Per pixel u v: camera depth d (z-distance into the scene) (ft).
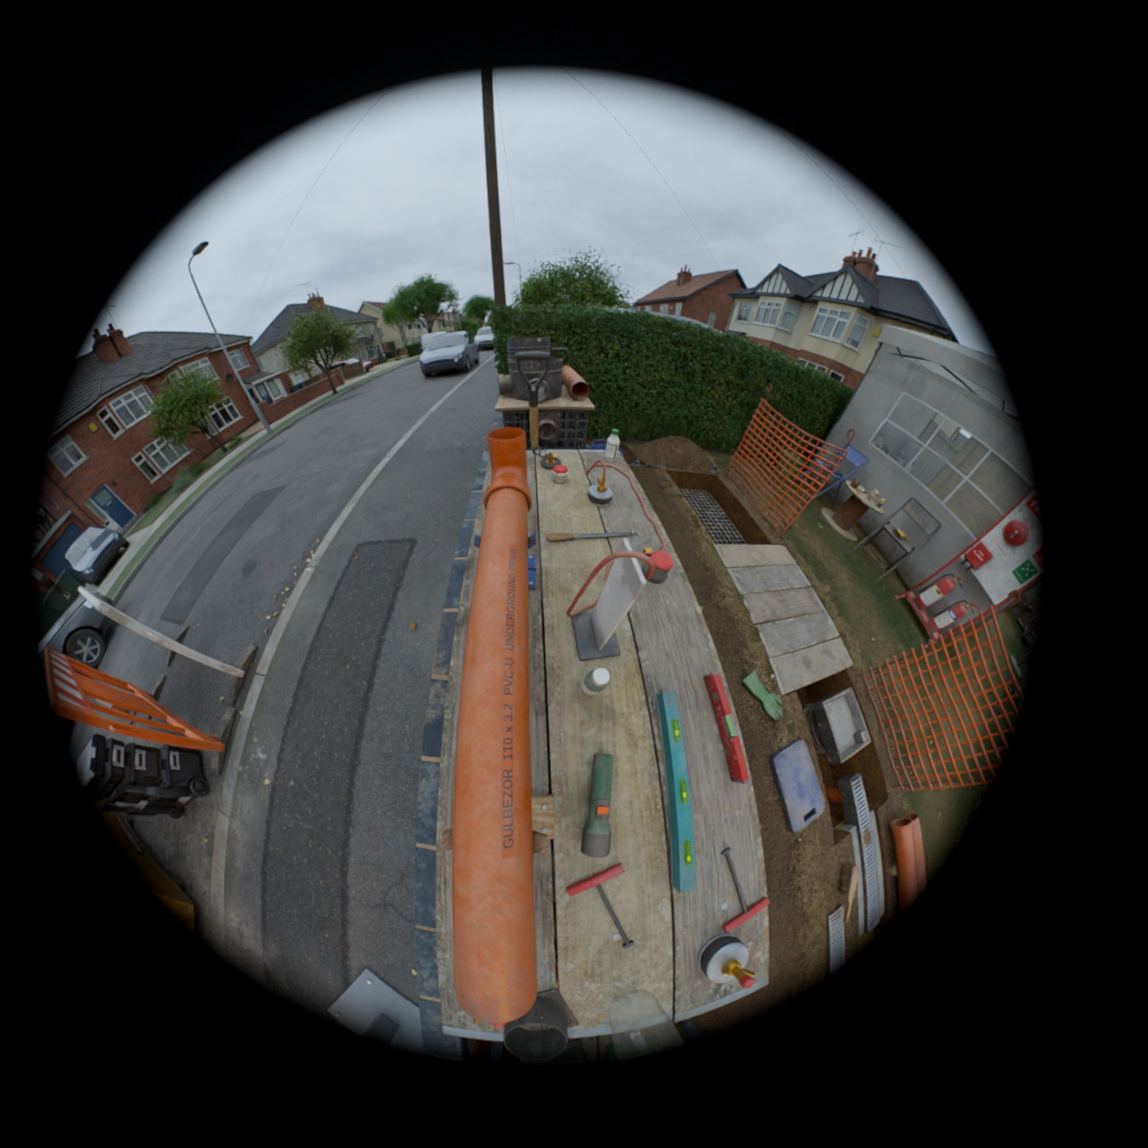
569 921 0.656
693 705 1.452
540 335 5.780
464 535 3.165
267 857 1.356
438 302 45.869
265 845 1.473
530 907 0.498
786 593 4.338
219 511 7.862
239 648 3.596
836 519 5.899
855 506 5.055
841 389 5.125
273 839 1.586
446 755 1.311
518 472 2.120
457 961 0.298
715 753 1.224
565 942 0.563
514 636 1.201
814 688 3.761
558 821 1.066
